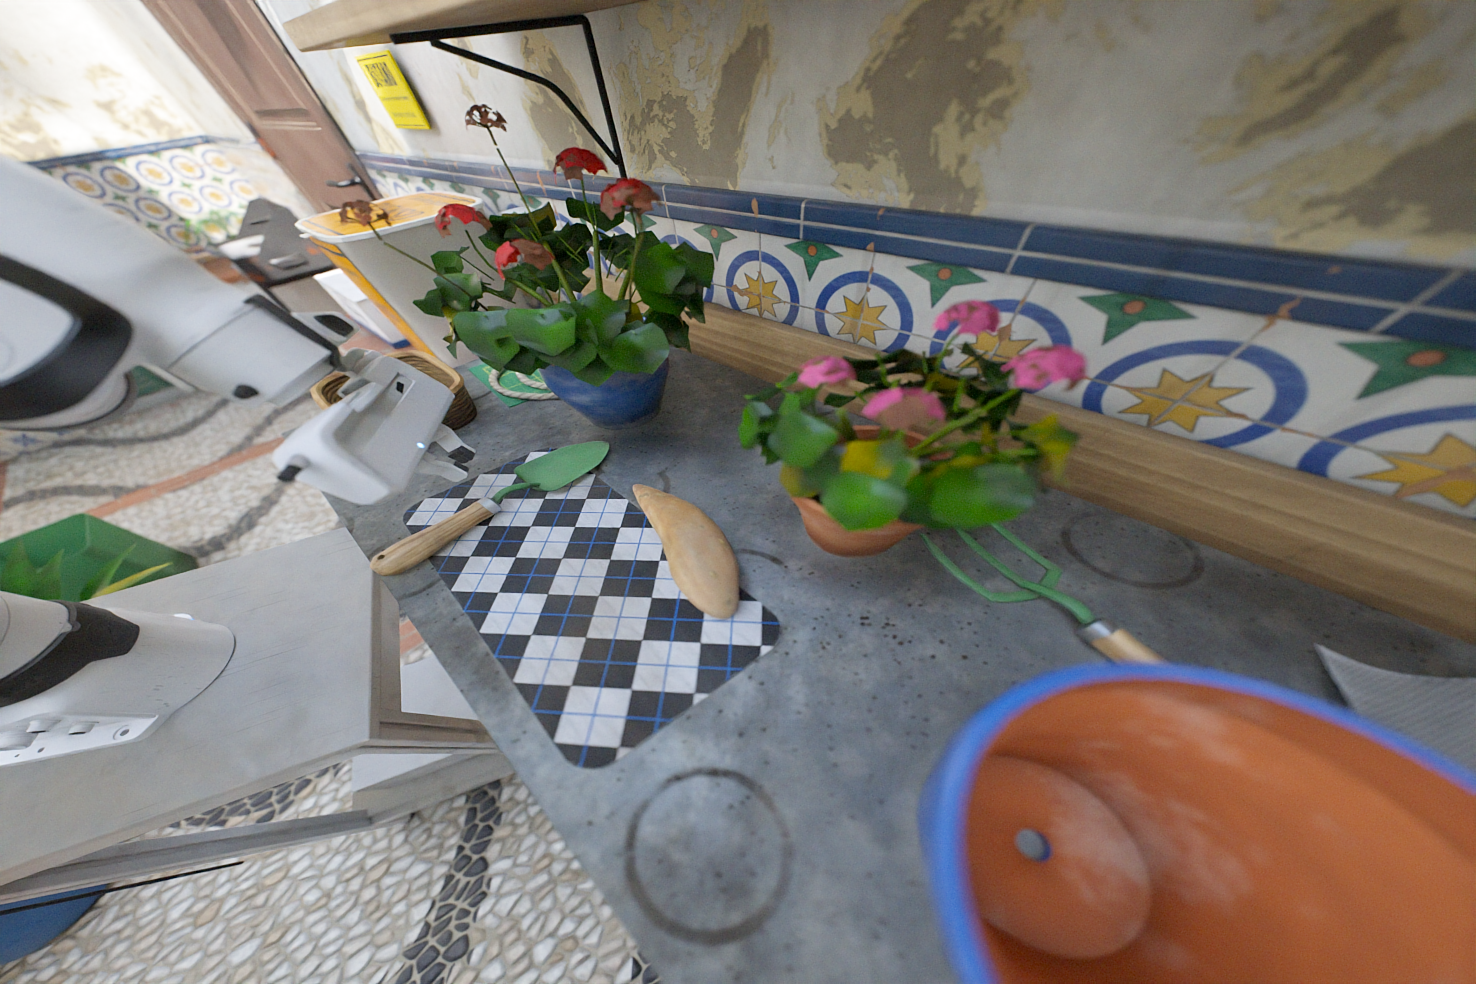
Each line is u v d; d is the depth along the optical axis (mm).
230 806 1017
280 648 516
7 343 220
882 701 319
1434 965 149
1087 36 245
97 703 423
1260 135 232
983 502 224
